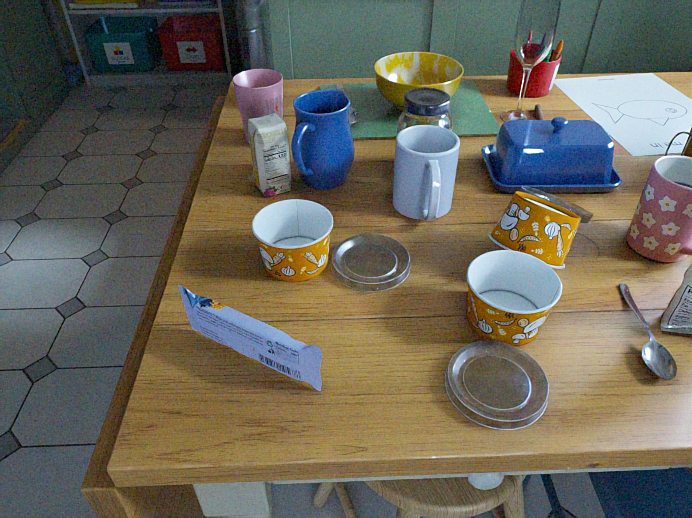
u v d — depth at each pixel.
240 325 0.491
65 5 2.613
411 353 0.533
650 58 1.393
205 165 0.810
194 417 0.478
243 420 0.476
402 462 0.451
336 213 0.713
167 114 2.637
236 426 0.471
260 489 0.554
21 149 2.371
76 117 2.616
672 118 0.919
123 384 0.543
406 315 0.573
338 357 0.529
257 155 0.699
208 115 2.627
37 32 2.531
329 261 0.639
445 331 0.554
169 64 2.852
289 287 0.606
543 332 0.553
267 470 0.451
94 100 2.764
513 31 1.336
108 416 0.515
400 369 0.518
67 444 1.290
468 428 0.469
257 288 0.605
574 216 0.610
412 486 0.741
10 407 1.367
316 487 1.205
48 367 1.463
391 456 0.449
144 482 0.456
